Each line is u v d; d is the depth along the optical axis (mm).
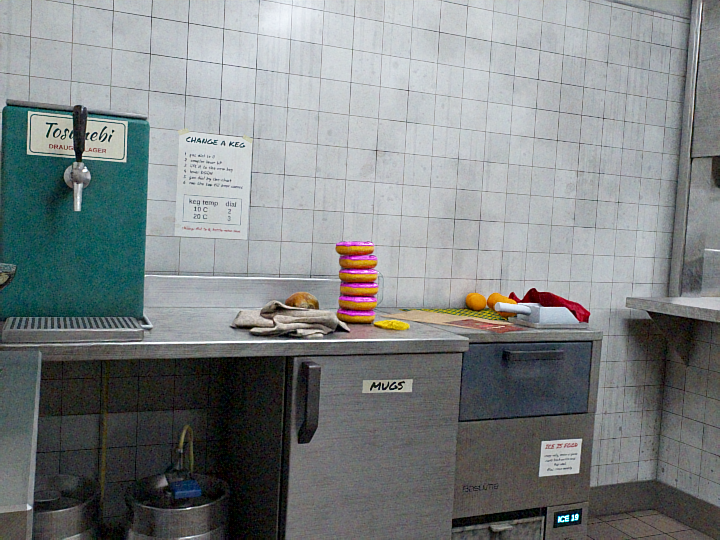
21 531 612
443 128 2351
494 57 2408
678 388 2762
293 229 2173
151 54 1973
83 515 1616
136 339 1441
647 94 2683
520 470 1960
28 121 1505
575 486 2041
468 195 2408
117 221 1591
